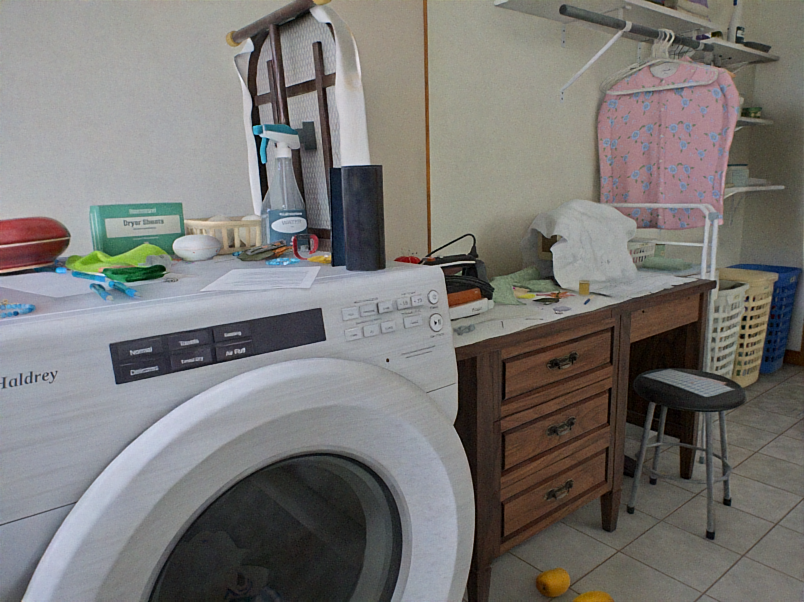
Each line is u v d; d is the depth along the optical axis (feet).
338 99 3.795
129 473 2.032
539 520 5.295
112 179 4.565
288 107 4.530
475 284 5.029
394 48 5.902
